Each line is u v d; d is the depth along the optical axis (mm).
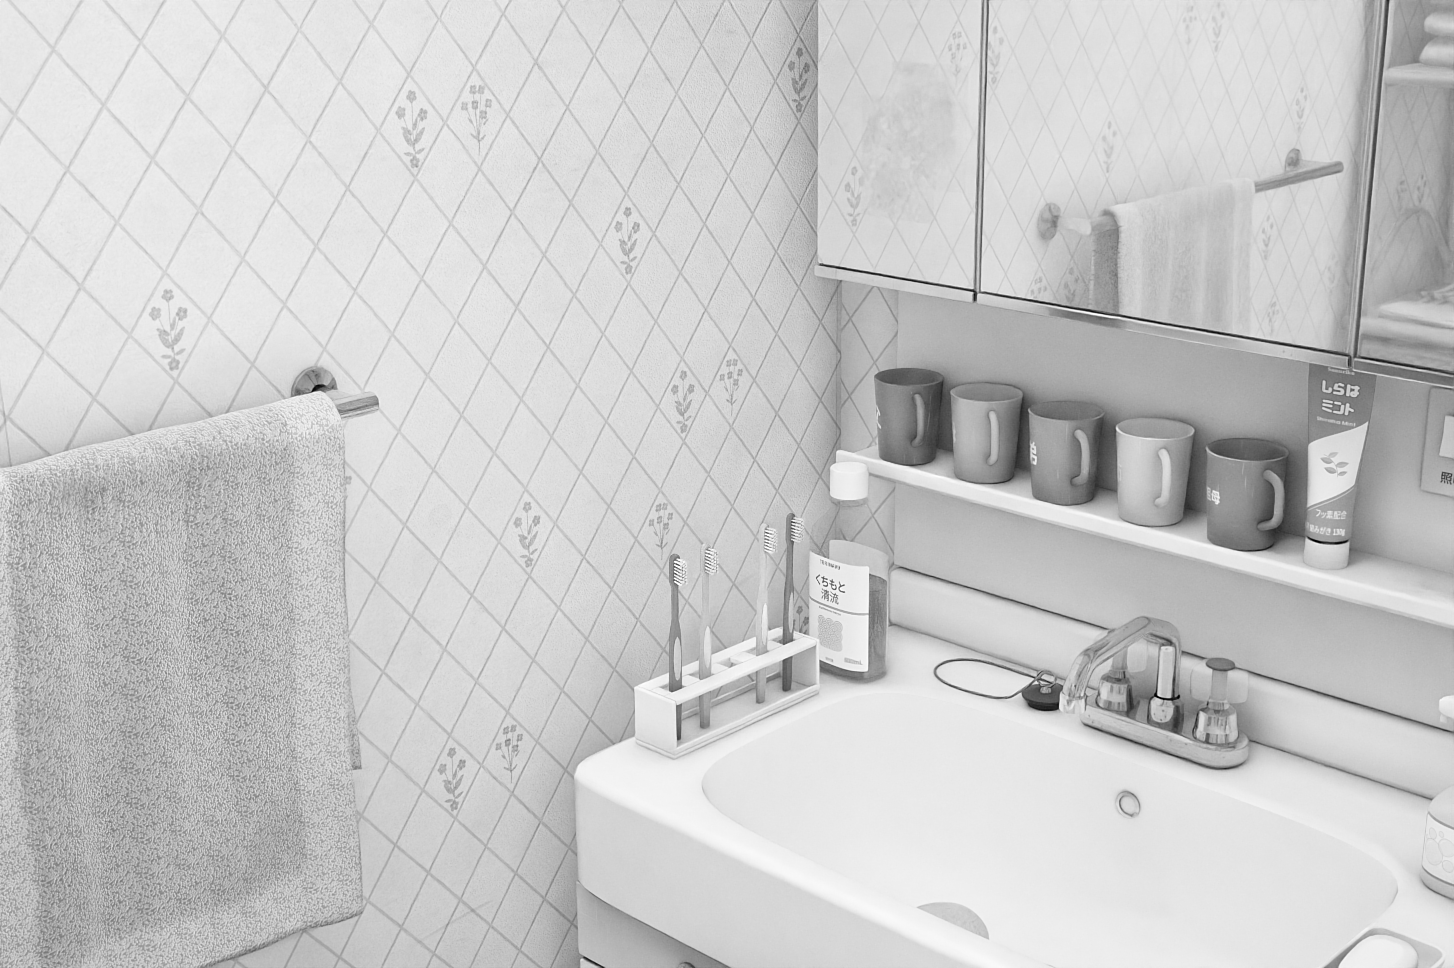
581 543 1835
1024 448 1895
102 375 1436
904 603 2038
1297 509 1699
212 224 1477
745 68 1863
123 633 1405
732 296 1917
